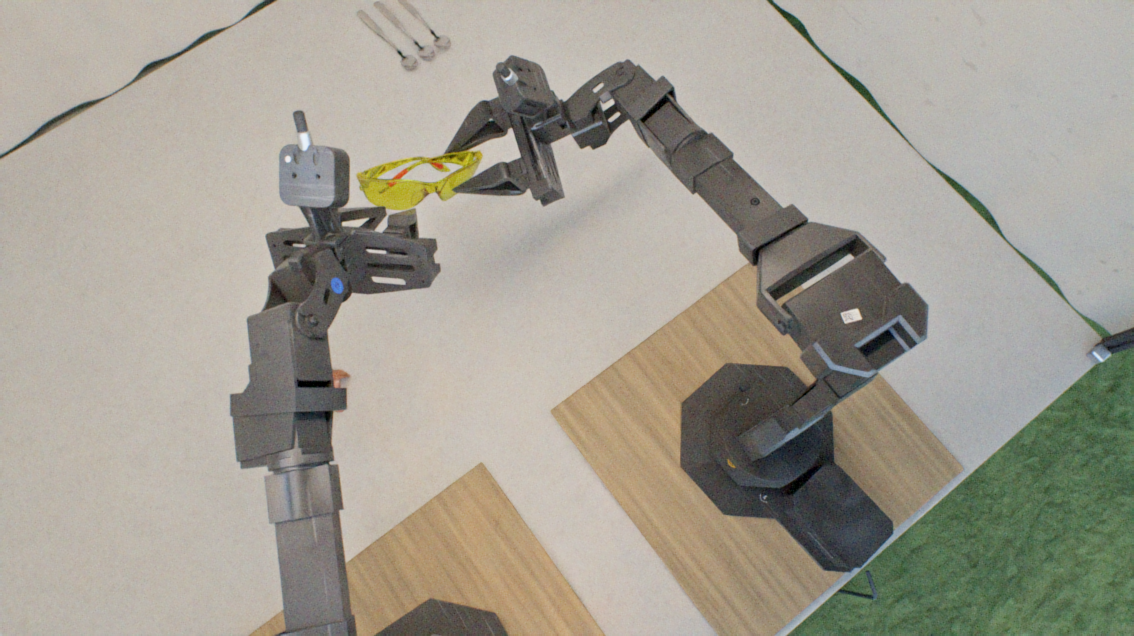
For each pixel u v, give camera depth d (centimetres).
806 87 115.3
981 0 89.3
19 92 106.0
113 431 99.2
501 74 63.9
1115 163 87.1
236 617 92.6
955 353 103.1
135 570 94.1
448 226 108.1
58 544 94.9
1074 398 189.2
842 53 114.1
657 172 110.9
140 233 107.5
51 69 106.0
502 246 107.3
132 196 109.2
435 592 92.4
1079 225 96.4
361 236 61.3
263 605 93.0
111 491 96.9
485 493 95.9
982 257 107.3
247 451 52.7
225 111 113.4
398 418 99.9
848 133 113.0
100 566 94.2
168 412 99.9
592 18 118.8
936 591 175.5
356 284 64.3
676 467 97.1
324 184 55.5
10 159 110.8
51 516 95.9
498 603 92.1
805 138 112.7
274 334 52.7
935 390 101.5
